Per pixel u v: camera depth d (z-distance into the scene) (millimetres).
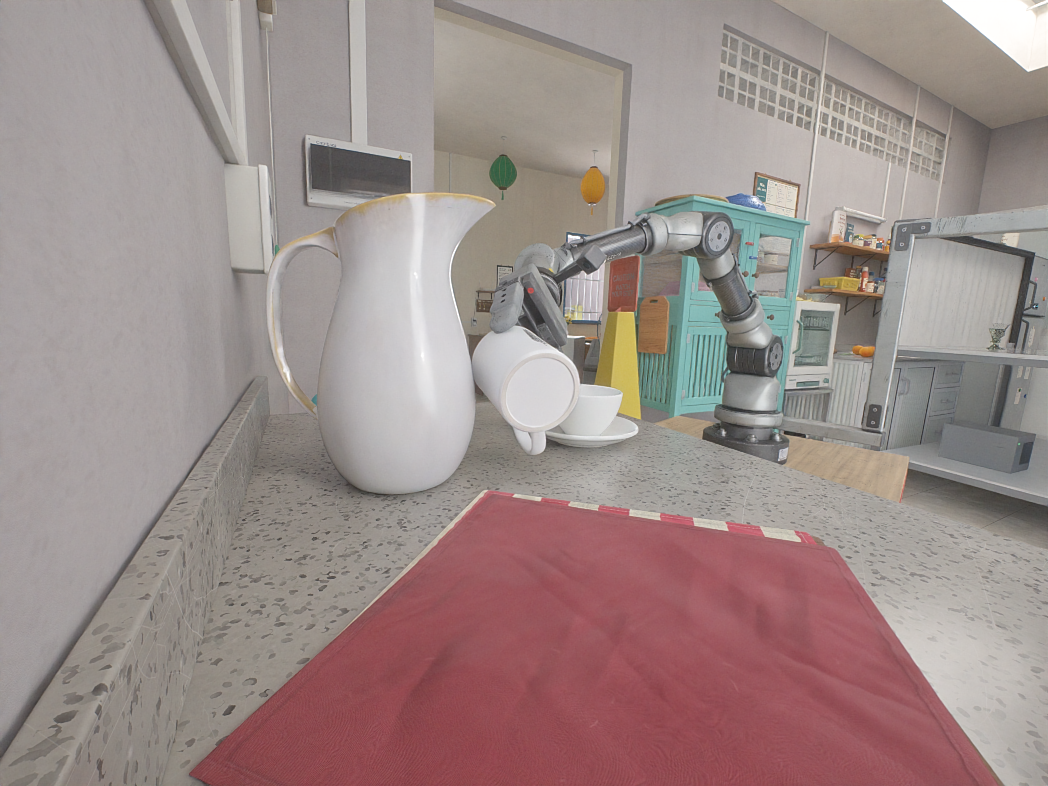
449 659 202
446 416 375
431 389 363
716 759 158
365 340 350
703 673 198
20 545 113
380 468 365
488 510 361
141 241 217
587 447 560
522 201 6056
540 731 168
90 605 147
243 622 225
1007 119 4011
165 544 183
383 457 360
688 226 692
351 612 237
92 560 151
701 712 178
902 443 3224
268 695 182
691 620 234
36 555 120
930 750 162
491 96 4060
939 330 2995
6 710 103
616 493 414
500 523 339
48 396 130
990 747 166
